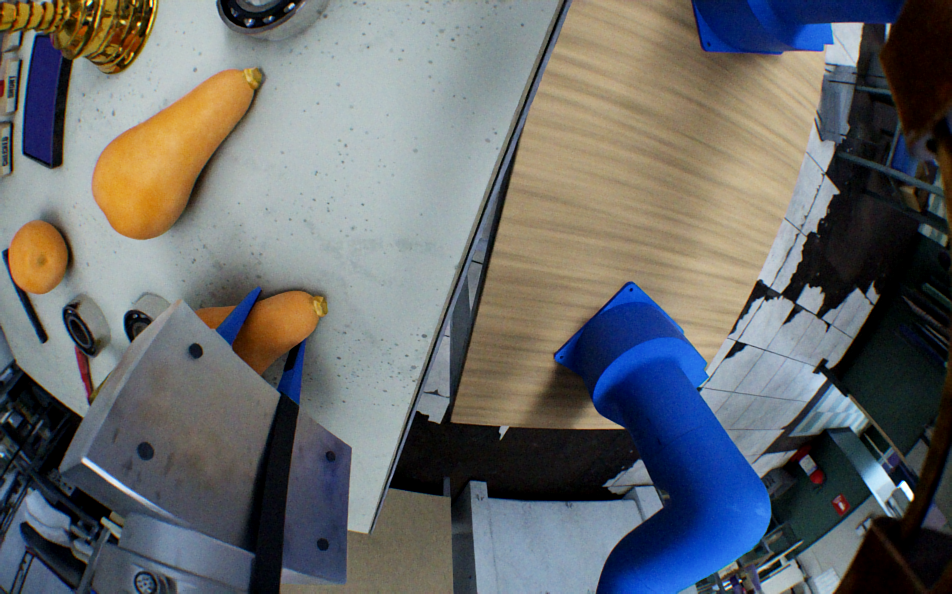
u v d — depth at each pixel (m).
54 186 0.146
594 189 0.317
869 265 1.386
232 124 0.144
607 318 0.367
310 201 0.187
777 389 1.784
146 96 0.139
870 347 1.641
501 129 0.177
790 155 0.303
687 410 0.254
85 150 0.142
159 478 0.067
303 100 0.160
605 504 1.902
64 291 0.192
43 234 0.135
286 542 0.099
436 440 1.646
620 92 0.274
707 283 0.377
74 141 0.136
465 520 1.646
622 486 2.071
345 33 0.145
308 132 0.168
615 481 2.023
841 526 1.629
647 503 1.925
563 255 0.348
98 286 0.195
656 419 0.265
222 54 0.139
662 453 0.241
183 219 0.181
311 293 0.214
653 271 0.364
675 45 0.251
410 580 1.187
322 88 0.158
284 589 0.928
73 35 0.068
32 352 0.225
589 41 0.252
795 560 1.887
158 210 0.131
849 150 1.035
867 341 1.684
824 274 1.371
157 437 0.074
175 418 0.085
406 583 1.167
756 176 0.315
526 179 0.310
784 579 1.888
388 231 0.199
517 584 1.303
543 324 0.385
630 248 0.349
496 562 1.397
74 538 1.094
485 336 0.387
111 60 0.110
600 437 1.735
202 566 0.060
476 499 1.685
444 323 0.232
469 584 1.297
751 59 0.252
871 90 0.776
